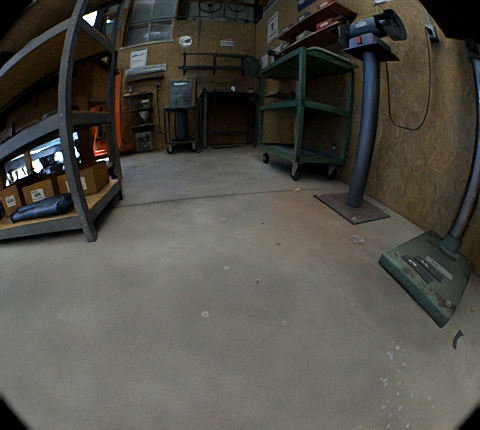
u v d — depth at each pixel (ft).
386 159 2.935
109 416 0.411
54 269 1.327
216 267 1.683
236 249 1.931
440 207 1.895
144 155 7.614
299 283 1.518
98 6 0.939
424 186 2.181
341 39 1.910
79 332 0.857
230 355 0.958
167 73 7.443
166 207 2.768
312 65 3.166
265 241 2.068
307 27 3.319
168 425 0.492
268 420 0.574
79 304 1.076
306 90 4.946
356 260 1.756
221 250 1.908
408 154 2.394
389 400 0.489
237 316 1.231
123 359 0.804
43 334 0.672
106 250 1.759
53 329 0.765
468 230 1.340
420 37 0.972
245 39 7.378
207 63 7.737
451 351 0.530
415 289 1.164
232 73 8.373
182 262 1.716
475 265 1.145
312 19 2.801
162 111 8.449
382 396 0.539
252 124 10.183
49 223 1.537
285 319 1.205
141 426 0.435
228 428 0.528
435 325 0.840
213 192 3.349
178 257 1.776
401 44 1.475
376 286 1.405
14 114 1.402
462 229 1.195
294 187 3.744
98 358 0.743
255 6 6.197
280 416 0.591
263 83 4.567
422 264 1.342
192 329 1.109
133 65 6.547
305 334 1.083
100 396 0.508
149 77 7.031
